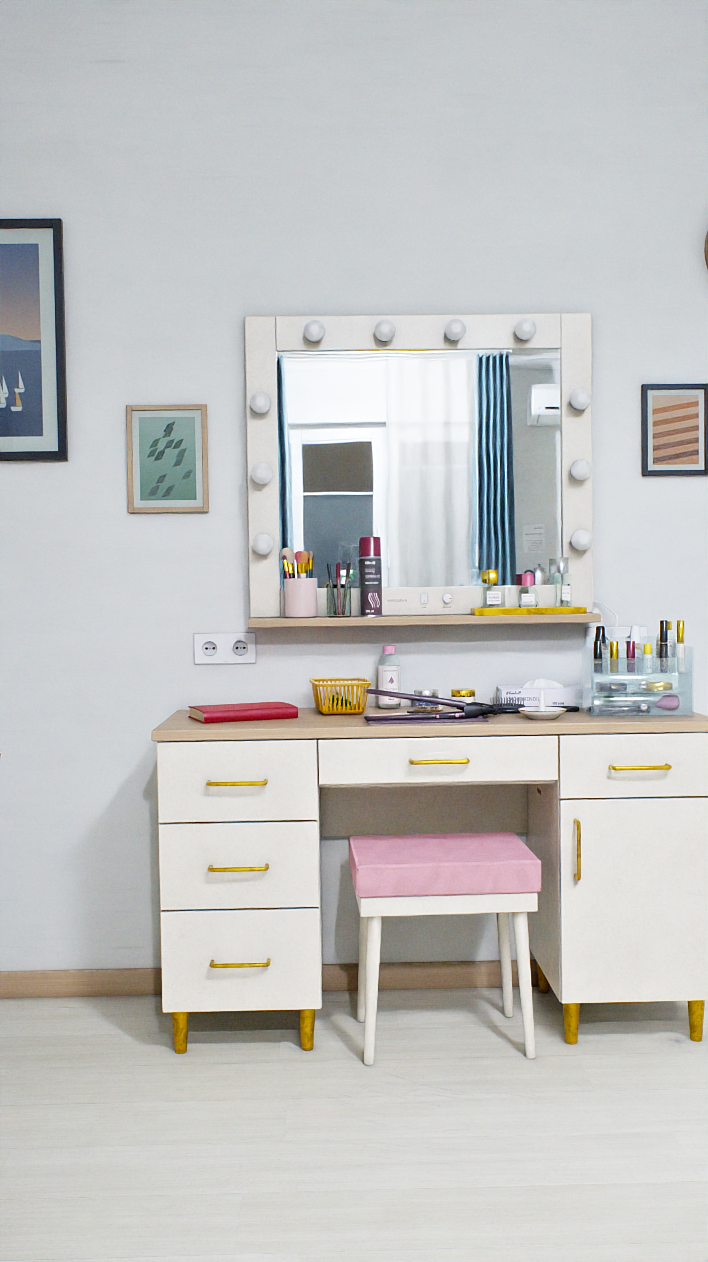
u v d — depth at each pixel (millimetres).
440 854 2696
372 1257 1885
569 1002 2697
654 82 3075
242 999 2678
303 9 3047
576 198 3082
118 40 3039
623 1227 1962
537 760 2674
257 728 2657
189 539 3091
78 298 3061
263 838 2666
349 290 3077
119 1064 2668
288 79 3053
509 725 2666
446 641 3117
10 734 3099
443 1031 2838
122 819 3114
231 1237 1949
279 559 3055
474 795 3103
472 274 3083
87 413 3072
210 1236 1953
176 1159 2219
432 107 3064
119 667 3099
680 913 2695
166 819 2659
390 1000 3056
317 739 2694
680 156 3084
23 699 3096
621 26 3068
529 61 3066
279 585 3057
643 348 3100
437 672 3119
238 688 3108
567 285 3089
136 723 3105
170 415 3070
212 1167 2186
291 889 2672
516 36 3063
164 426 3071
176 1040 2721
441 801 3102
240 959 2675
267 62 3050
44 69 3037
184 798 2658
